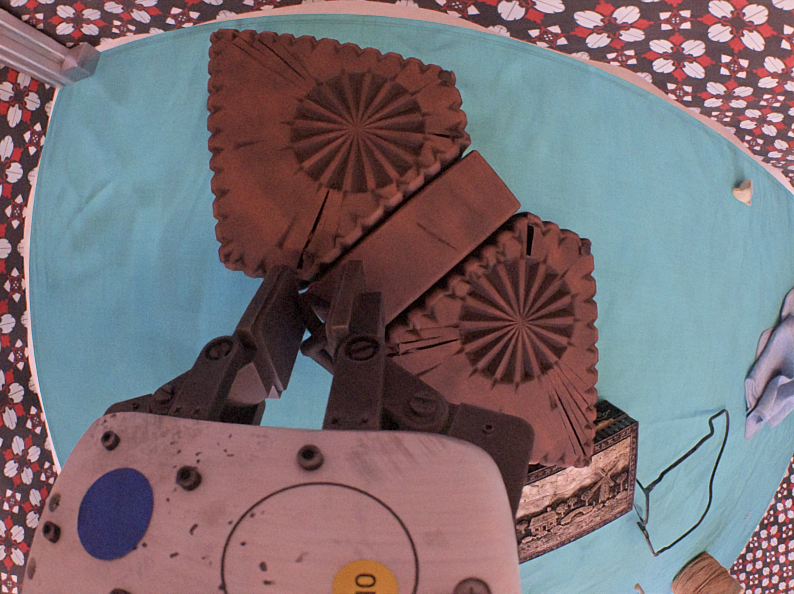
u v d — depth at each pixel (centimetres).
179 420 6.0
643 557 27.5
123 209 19.5
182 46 18.1
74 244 19.4
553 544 20.1
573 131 20.7
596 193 21.4
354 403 7.2
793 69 7.6
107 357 20.8
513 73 20.0
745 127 19.0
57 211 18.9
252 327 9.3
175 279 20.5
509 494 5.9
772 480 29.9
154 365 21.2
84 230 19.4
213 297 20.8
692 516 27.4
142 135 18.9
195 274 20.6
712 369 24.3
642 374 23.5
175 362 21.2
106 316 20.4
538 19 16.7
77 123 18.0
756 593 22.0
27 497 15.9
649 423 24.3
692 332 23.5
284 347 11.3
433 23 19.2
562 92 20.3
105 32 15.5
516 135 20.6
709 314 23.4
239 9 17.5
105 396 21.2
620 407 23.8
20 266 18.5
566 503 19.6
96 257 19.8
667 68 17.5
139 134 18.9
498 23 18.4
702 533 28.6
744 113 17.1
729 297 23.4
